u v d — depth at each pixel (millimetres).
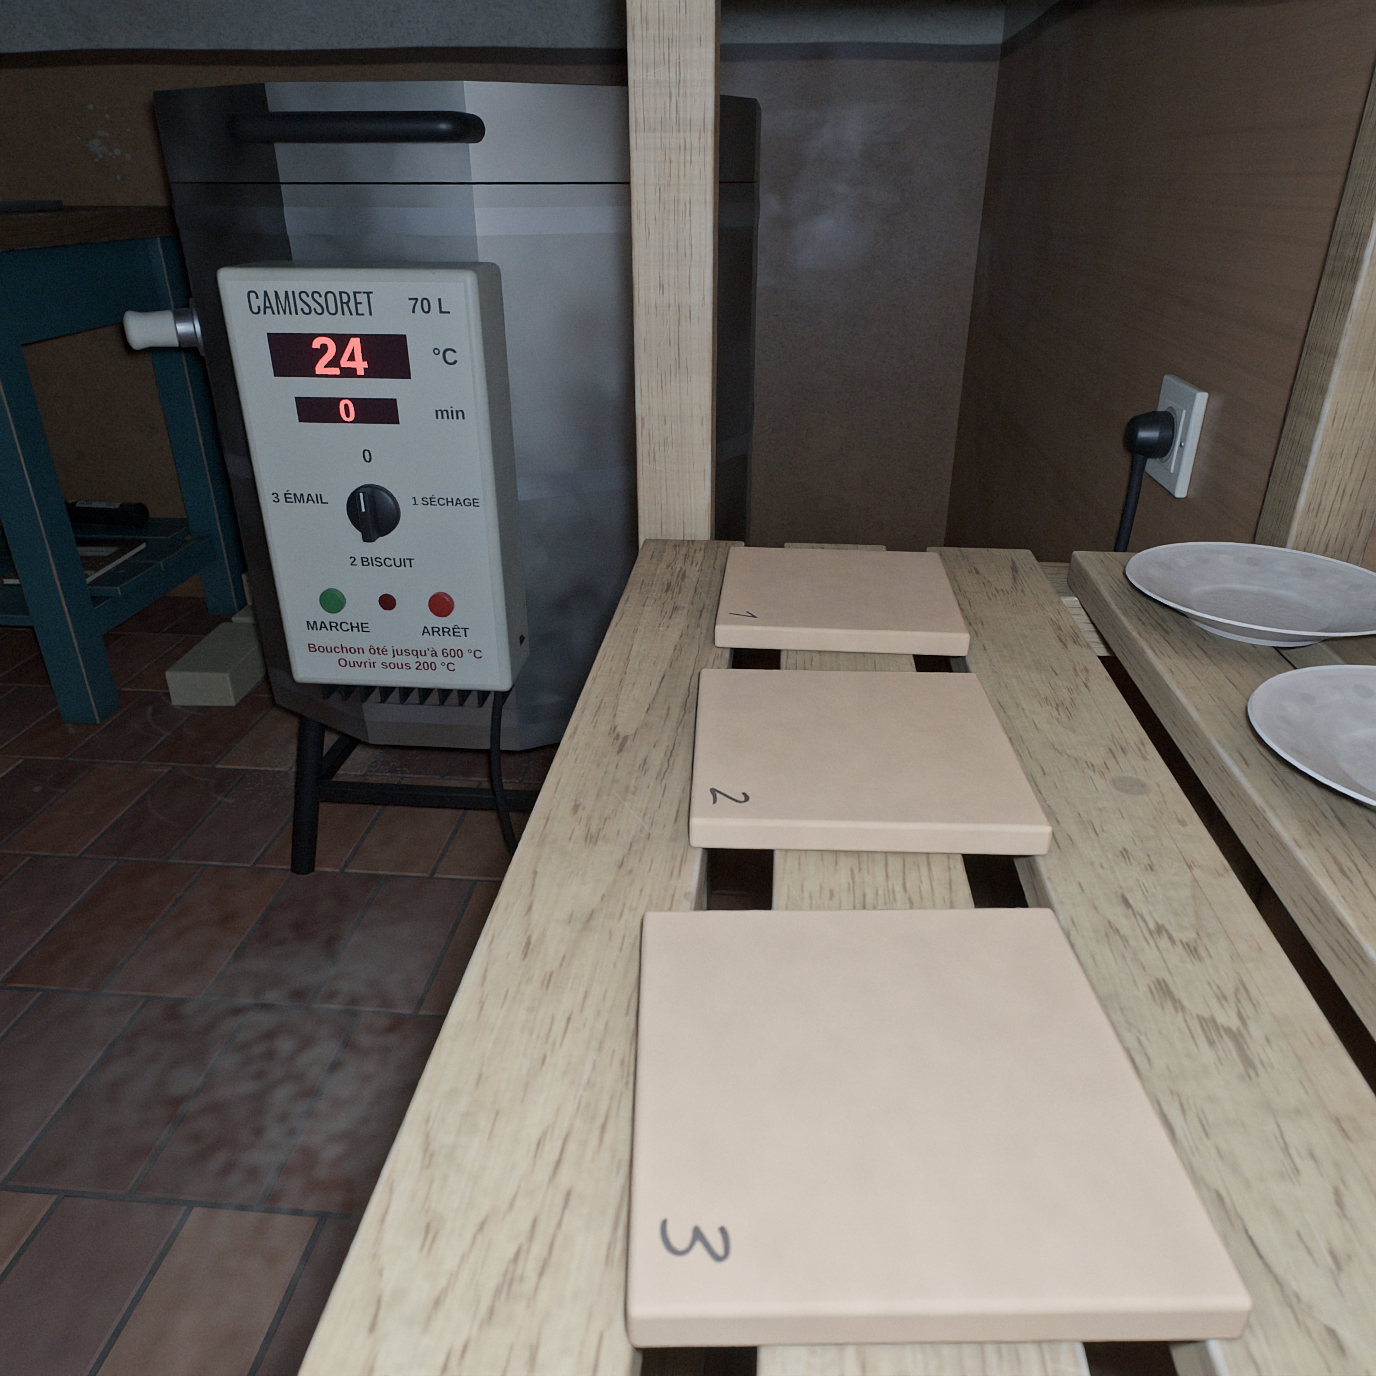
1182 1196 198
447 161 882
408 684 1001
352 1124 983
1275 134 689
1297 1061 242
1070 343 1168
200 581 2199
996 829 311
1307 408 548
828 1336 181
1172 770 821
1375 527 554
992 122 1690
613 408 1024
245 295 850
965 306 1820
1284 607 486
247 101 888
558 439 1013
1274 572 509
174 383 1915
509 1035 250
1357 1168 216
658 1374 488
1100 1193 198
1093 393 1073
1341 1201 209
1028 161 1417
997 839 312
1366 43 583
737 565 519
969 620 484
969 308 1820
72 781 1541
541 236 929
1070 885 303
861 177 1745
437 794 1285
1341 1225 204
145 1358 788
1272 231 687
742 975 253
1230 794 364
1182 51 863
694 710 402
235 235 964
